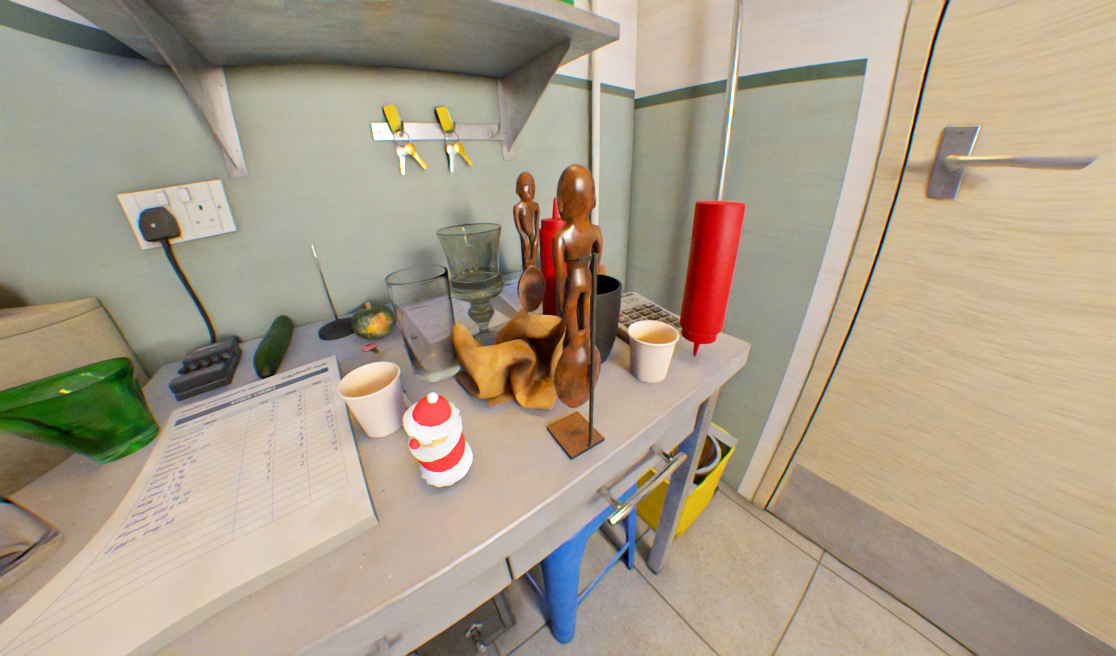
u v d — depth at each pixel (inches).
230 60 13.55
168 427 10.48
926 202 17.14
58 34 10.55
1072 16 11.39
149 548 6.28
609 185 35.81
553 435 11.35
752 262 28.46
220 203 15.91
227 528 7.11
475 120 24.37
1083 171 11.89
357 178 20.68
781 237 25.74
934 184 16.44
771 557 28.91
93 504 7.71
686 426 18.18
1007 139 13.26
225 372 14.16
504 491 9.40
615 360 16.12
